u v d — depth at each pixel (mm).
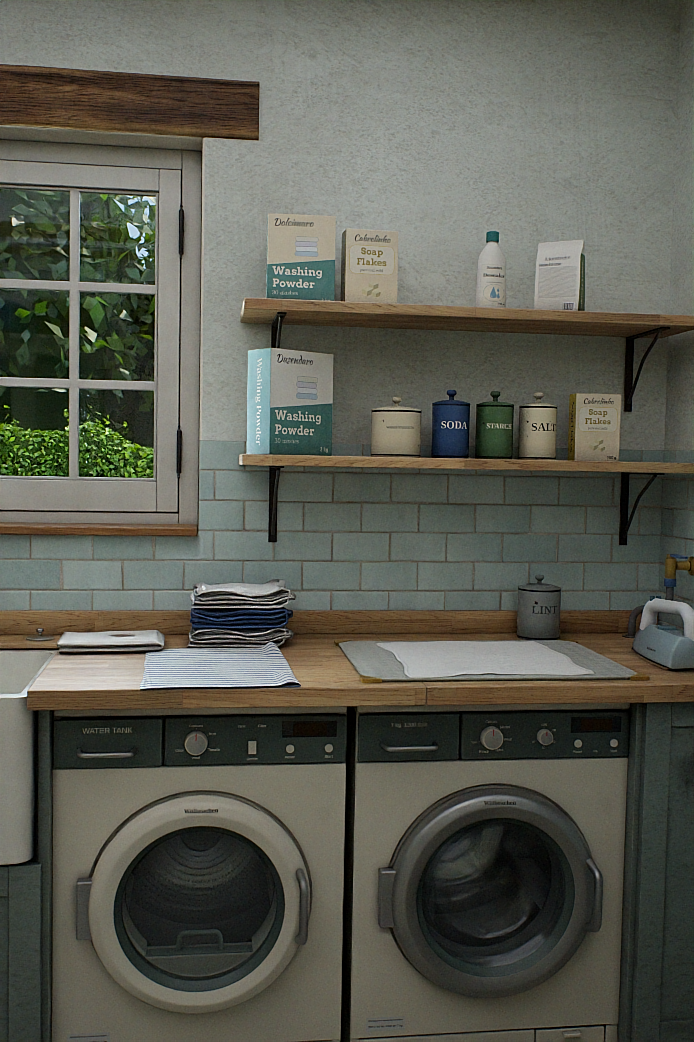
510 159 2696
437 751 2161
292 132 2617
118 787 2083
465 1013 2211
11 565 2585
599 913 2142
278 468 2469
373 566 2708
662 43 2731
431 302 2690
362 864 2160
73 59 2536
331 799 2143
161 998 2074
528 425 2583
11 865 2013
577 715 2198
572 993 2241
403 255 2673
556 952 2184
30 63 2523
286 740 2117
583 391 2759
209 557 2649
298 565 2681
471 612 2727
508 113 2688
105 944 2052
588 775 2216
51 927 2080
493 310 2453
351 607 2707
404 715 2148
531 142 2700
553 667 2248
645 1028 2209
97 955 2098
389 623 2699
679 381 2714
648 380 2782
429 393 2704
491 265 2555
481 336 2714
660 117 2743
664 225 2762
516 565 2760
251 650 2404
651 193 2752
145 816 2061
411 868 2127
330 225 2476
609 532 2788
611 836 2231
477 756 2174
